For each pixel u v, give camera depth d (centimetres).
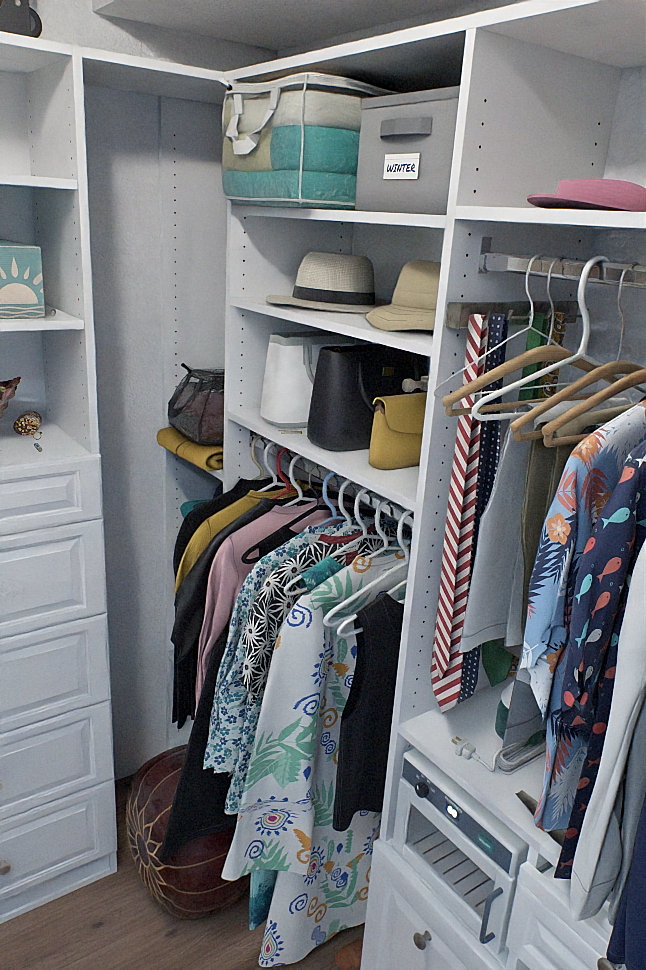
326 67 143.1
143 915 205.8
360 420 158.9
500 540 115.3
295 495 193.0
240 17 175.2
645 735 89.8
